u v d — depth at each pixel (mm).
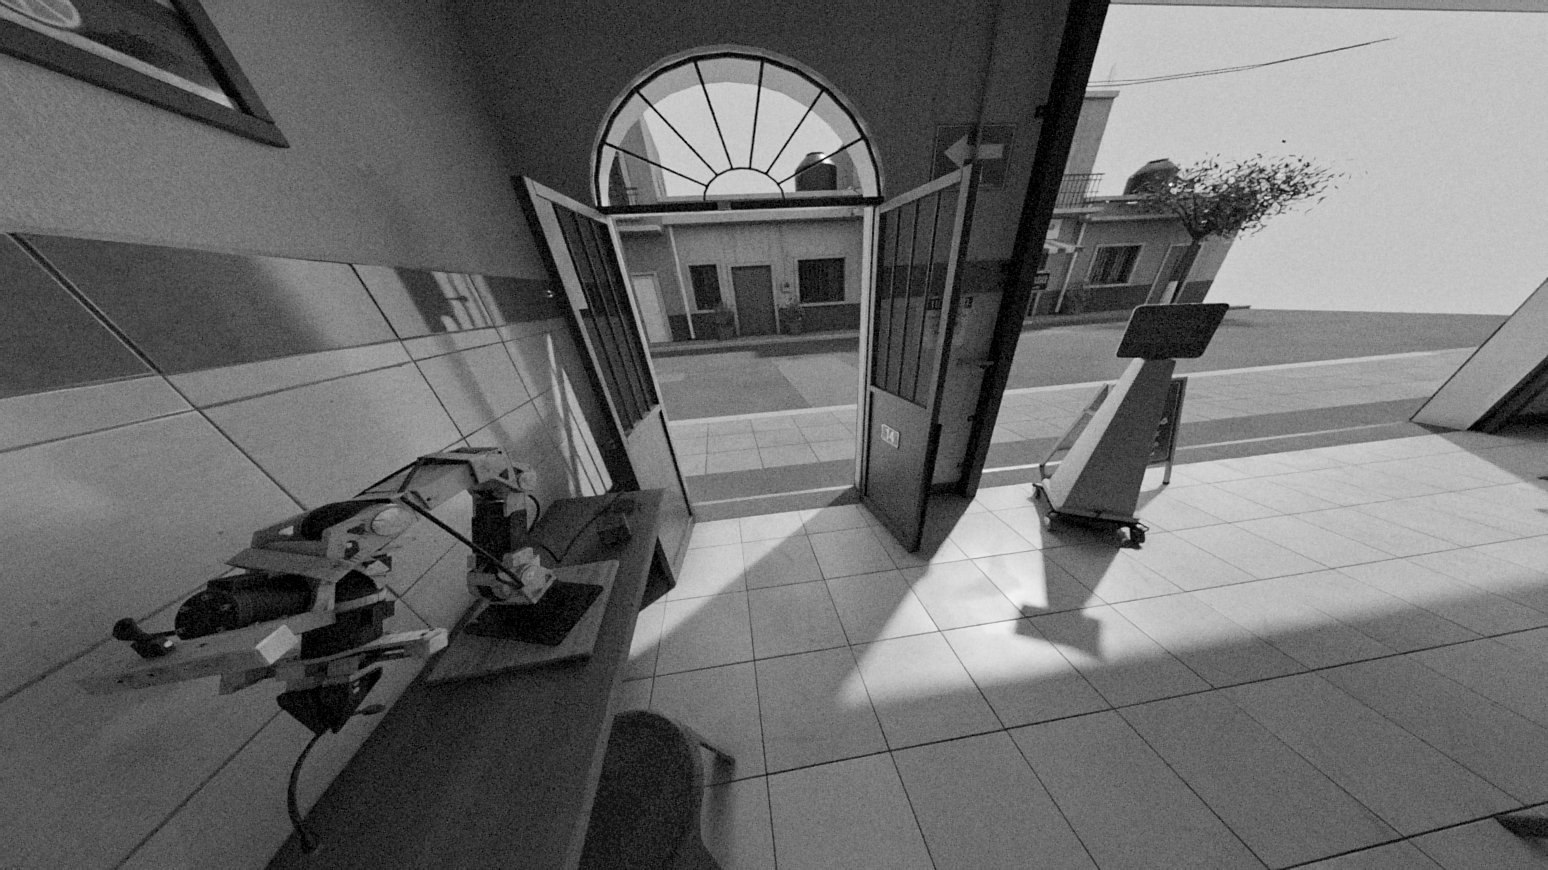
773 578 1576
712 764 963
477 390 806
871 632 1304
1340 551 1538
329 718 347
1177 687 1076
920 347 1274
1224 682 1081
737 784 921
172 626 342
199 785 342
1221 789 861
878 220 1322
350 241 583
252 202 464
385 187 666
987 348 1676
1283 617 1268
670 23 1018
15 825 259
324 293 524
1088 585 1445
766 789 909
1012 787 886
